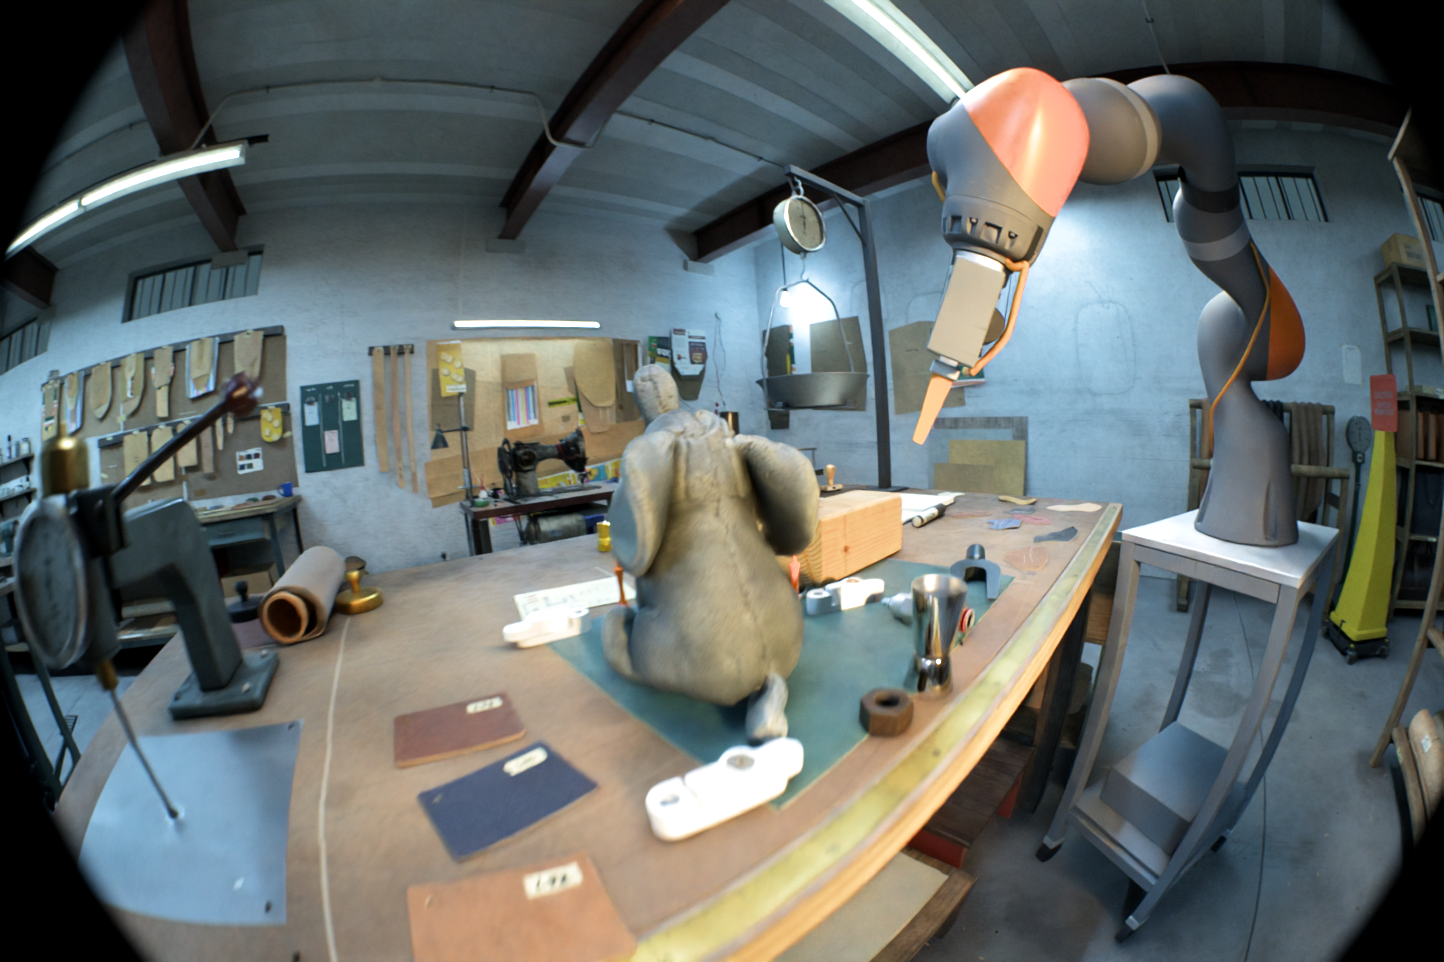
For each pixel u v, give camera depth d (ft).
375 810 0.597
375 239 8.192
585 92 6.246
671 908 0.506
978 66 5.505
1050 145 0.911
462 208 9.514
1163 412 7.243
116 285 3.021
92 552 0.230
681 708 1.082
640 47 4.507
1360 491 3.419
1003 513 2.942
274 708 0.814
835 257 13.275
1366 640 2.203
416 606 1.756
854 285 12.947
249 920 0.193
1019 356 9.689
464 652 1.360
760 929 0.465
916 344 11.747
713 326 14.934
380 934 0.326
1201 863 1.617
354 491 8.562
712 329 14.916
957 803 2.661
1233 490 1.671
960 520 2.863
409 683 1.118
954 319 1.156
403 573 2.250
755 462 1.179
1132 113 0.912
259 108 3.119
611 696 1.138
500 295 10.544
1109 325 7.884
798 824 0.683
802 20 4.931
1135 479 7.915
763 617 1.029
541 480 11.652
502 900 0.471
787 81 6.609
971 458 10.892
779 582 1.110
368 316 8.419
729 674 0.987
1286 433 1.413
